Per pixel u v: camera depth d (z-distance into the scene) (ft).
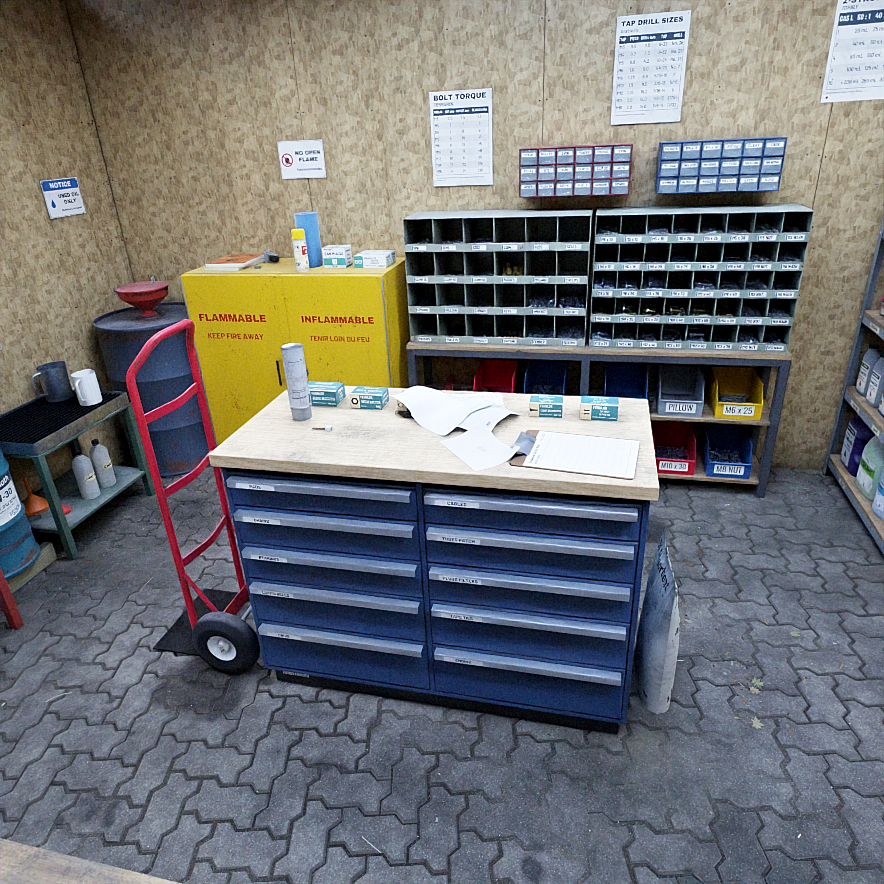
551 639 6.146
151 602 8.859
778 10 8.712
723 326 10.578
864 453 9.811
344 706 7.108
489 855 5.566
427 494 5.708
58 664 7.877
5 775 6.528
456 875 5.430
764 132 9.337
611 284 10.041
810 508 10.182
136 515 10.960
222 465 6.074
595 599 5.830
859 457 10.212
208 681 7.538
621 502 5.376
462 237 10.606
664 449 11.539
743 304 10.111
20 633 8.415
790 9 8.678
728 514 10.139
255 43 10.435
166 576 9.378
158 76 11.023
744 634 7.788
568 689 6.365
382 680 6.929
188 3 10.414
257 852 5.683
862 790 5.936
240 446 6.180
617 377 11.256
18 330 10.352
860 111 8.970
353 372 10.846
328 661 7.000
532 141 10.098
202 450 12.276
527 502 5.508
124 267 12.571
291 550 6.438
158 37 10.749
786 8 8.684
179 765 6.517
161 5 10.523
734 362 9.713
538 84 9.747
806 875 5.301
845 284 9.927
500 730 6.714
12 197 10.107
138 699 7.318
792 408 10.910
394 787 6.185
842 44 8.699
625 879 5.338
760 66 9.019
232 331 11.054
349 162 10.889
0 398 10.110
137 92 11.224
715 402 10.230
